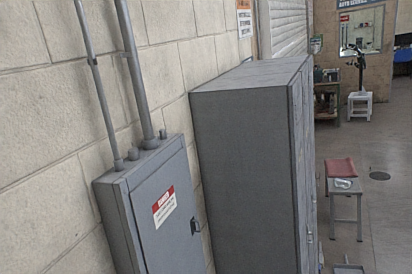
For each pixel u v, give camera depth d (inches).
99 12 32.52
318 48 239.07
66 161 28.66
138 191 32.40
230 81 54.85
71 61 29.31
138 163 34.16
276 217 52.22
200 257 46.77
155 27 42.21
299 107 50.63
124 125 36.29
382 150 186.12
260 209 52.96
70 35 29.07
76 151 29.85
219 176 54.05
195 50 53.73
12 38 24.15
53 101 27.36
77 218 29.87
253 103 46.89
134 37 37.95
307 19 206.06
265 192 51.41
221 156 52.47
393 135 204.43
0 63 23.33
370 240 116.68
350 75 276.72
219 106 49.37
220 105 49.24
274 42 109.62
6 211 23.72
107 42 33.60
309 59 66.97
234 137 50.20
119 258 33.80
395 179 153.82
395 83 331.61
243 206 54.18
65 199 28.57
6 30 23.79
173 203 39.12
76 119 29.70
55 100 27.55
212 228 58.80
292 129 46.01
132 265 33.35
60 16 28.07
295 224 51.39
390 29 253.83
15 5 24.47
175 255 39.71
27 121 25.14
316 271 86.48
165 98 44.54
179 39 48.49
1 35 23.47
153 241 35.05
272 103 45.71
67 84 28.74
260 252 56.12
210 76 59.92
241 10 77.94
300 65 59.47
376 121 233.53
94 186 31.38
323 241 119.92
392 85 325.76
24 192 24.95
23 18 24.97
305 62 63.21
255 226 54.60
